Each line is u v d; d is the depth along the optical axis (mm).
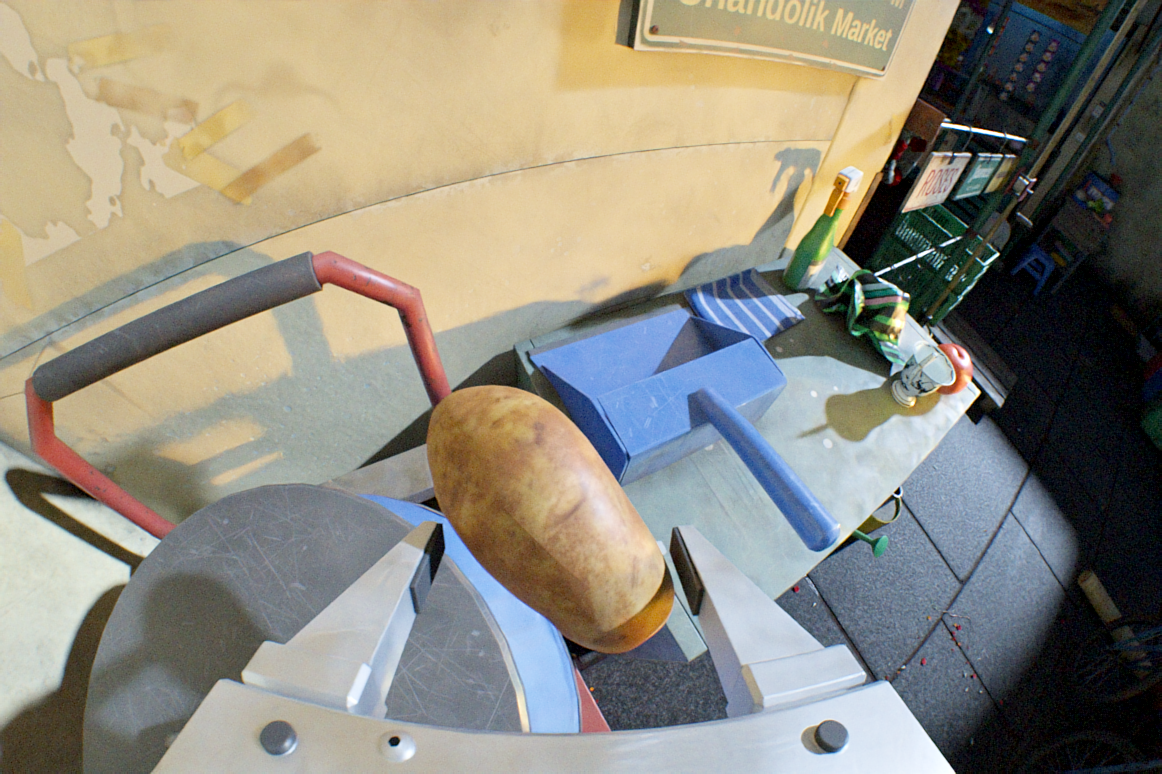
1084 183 2742
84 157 156
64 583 231
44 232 161
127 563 338
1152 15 1308
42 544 222
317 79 225
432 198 347
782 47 367
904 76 500
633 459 385
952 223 1849
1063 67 2626
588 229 469
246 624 196
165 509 415
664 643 385
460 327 485
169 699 151
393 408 528
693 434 414
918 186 713
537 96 321
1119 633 896
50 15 95
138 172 188
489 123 320
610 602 106
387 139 286
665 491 445
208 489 440
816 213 684
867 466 480
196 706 154
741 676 75
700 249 600
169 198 215
